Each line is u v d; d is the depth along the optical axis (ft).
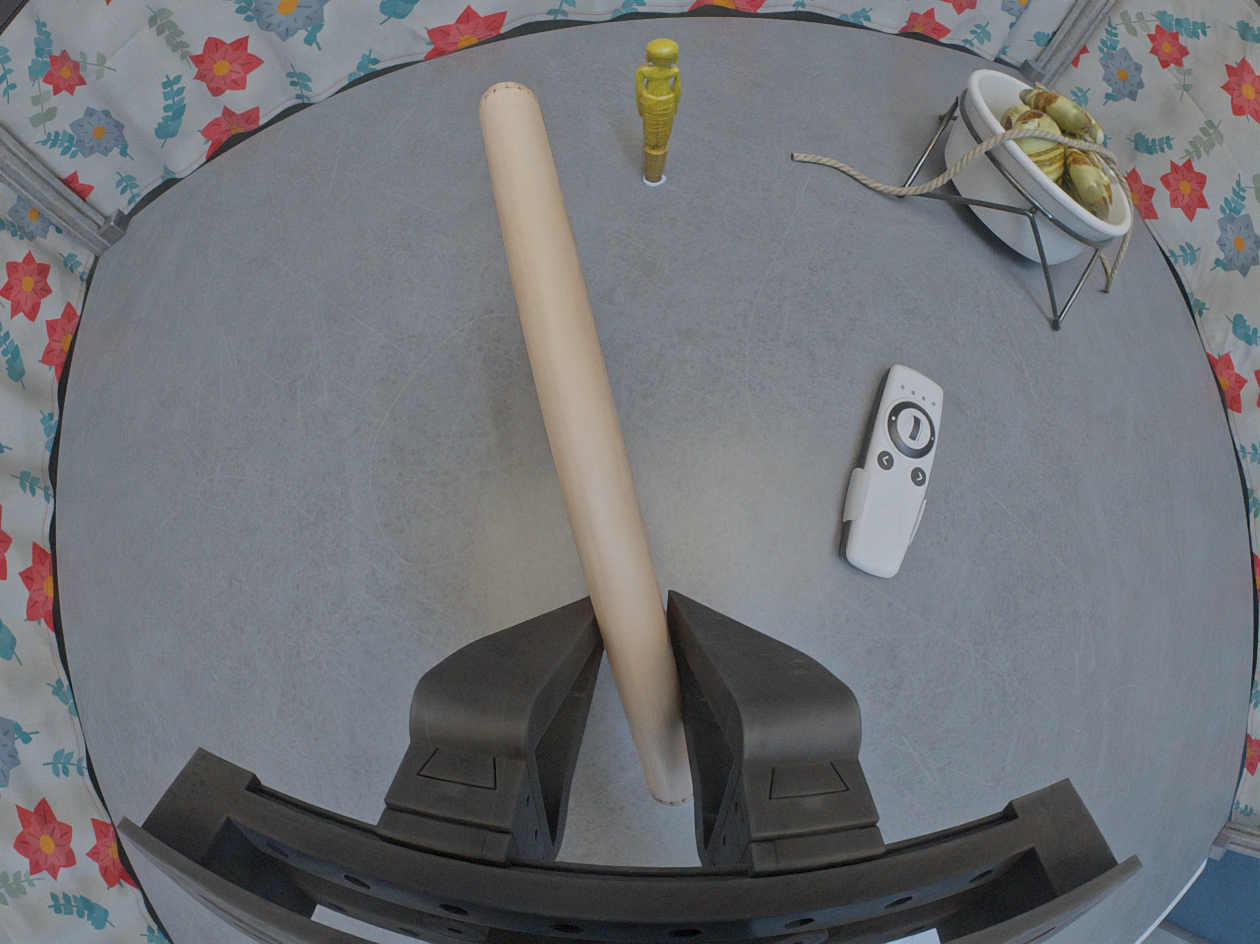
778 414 0.834
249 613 0.754
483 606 0.769
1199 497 0.808
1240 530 0.783
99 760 0.640
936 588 0.774
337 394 0.839
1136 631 0.740
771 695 0.224
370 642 0.752
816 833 0.168
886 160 0.973
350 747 0.712
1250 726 0.590
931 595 0.772
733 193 0.930
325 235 0.917
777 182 0.941
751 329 0.865
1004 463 0.821
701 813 0.280
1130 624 0.745
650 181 0.919
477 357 0.851
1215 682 0.681
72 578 0.744
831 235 0.914
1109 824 0.628
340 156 0.972
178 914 0.552
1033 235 0.769
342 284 0.888
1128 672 0.720
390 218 0.920
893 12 1.041
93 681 0.691
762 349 0.857
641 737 0.357
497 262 0.891
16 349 0.636
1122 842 0.605
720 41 1.067
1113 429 0.842
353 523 0.792
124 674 0.705
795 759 0.204
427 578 0.776
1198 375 0.896
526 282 0.318
